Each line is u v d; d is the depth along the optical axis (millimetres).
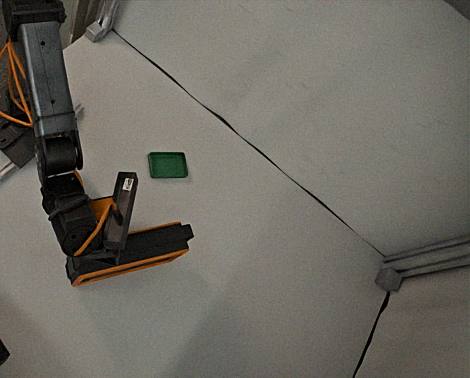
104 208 669
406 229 1011
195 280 972
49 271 911
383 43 782
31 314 865
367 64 827
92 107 1131
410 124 842
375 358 941
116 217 642
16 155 992
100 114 1126
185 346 900
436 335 847
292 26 884
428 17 708
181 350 895
